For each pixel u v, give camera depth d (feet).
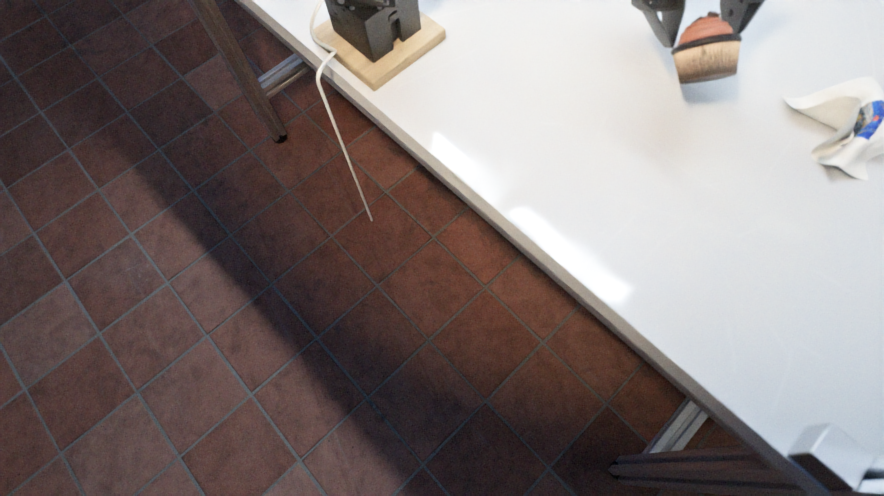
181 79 5.553
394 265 4.544
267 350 4.261
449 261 4.545
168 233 4.758
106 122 5.339
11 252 4.731
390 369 4.160
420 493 3.774
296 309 4.404
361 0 1.880
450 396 4.056
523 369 4.128
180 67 5.625
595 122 2.027
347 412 4.030
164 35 5.841
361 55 2.139
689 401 3.294
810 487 1.512
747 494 2.013
